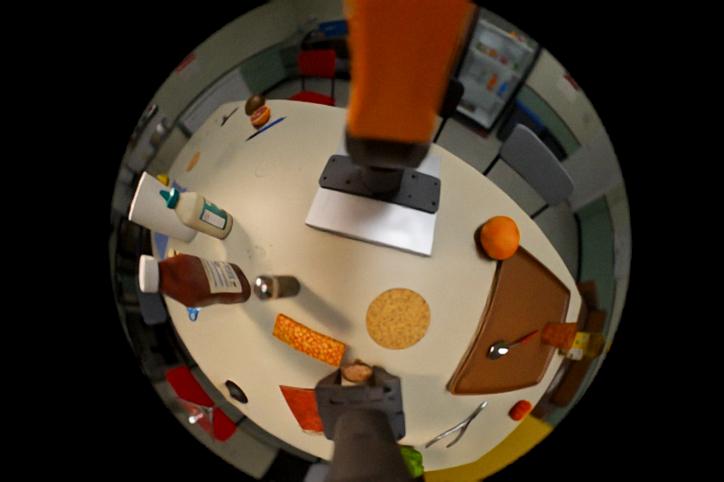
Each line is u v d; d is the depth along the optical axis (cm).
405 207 24.7
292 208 26.5
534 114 70.7
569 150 60.7
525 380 17.1
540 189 41.2
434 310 23.0
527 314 21.7
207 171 29.8
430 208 23.7
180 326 19.4
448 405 18.3
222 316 21.8
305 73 61.7
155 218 11.0
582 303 45.2
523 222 26.5
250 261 24.4
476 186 28.0
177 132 46.9
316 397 11.8
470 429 15.0
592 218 68.6
